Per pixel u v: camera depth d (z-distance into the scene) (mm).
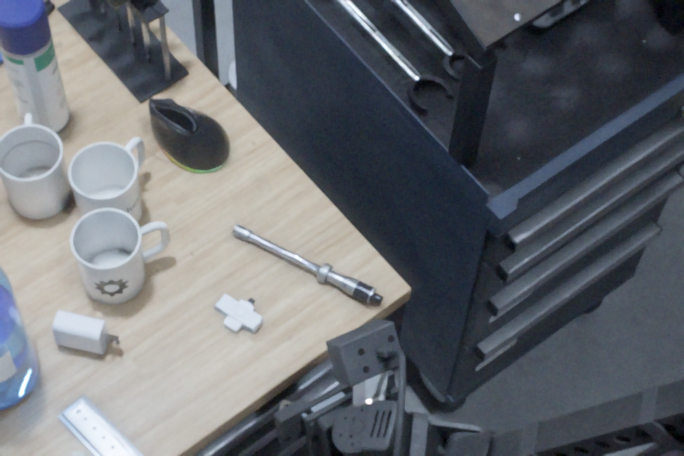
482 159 1934
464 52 2020
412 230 2161
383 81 1998
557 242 2051
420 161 2001
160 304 1694
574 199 1977
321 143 2283
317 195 1780
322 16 2055
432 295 2235
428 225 2099
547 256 2152
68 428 1605
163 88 1853
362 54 2022
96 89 1853
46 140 1725
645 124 1987
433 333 2321
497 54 2030
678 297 2746
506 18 1698
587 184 1991
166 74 1846
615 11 2076
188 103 1847
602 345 2687
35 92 1726
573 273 2312
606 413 1239
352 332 1421
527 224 1953
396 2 2050
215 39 2516
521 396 2627
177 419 1618
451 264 2105
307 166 2395
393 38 2038
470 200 1932
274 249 1723
